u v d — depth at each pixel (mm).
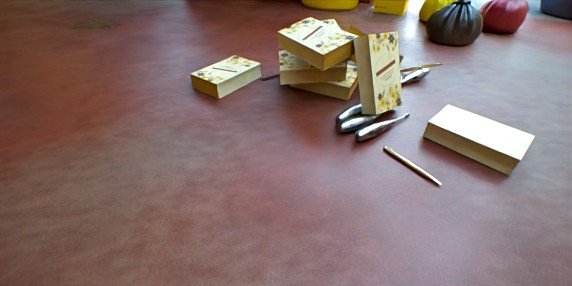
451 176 549
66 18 1336
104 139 624
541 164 580
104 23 1284
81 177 533
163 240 432
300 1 1684
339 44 644
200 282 384
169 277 388
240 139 631
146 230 446
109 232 442
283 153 595
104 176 536
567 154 607
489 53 1064
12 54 986
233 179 535
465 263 410
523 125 690
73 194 501
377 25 1325
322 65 644
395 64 686
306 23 737
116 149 598
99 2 1591
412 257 416
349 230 451
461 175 552
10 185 516
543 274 401
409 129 670
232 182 529
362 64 654
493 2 1225
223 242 431
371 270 400
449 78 890
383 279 390
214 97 775
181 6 1553
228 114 709
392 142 630
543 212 485
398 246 430
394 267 404
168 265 402
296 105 747
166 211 475
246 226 454
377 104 661
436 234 447
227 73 799
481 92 821
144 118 691
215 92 766
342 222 463
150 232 443
